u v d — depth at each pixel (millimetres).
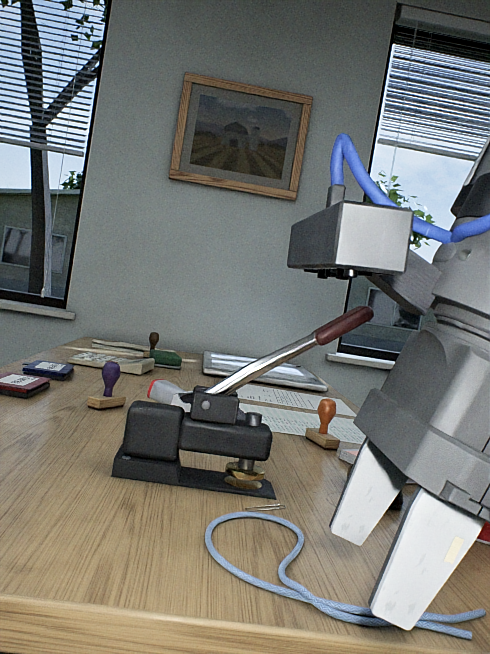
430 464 252
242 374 643
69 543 452
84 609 372
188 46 1928
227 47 1937
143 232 1953
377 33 1966
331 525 347
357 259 231
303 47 1953
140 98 1928
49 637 371
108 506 538
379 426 307
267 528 547
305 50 1954
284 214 1980
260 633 380
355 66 1968
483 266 269
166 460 632
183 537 497
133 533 489
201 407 626
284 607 409
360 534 346
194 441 630
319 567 482
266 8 1938
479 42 2018
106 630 373
